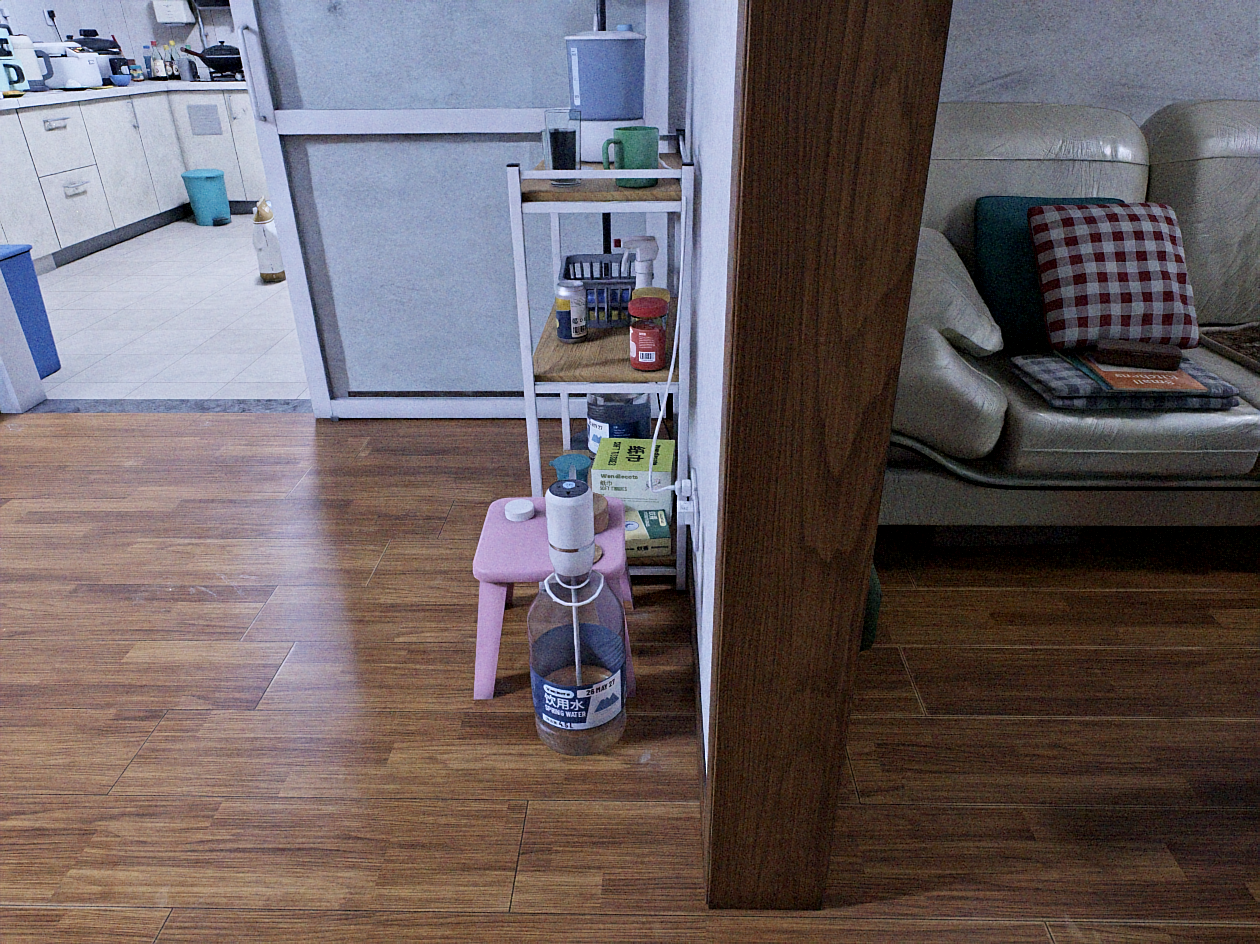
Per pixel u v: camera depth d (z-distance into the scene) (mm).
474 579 1894
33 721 1513
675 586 1862
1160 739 1449
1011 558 1948
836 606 931
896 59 678
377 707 1536
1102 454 1665
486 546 1515
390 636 1717
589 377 1634
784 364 801
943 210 1999
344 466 2396
